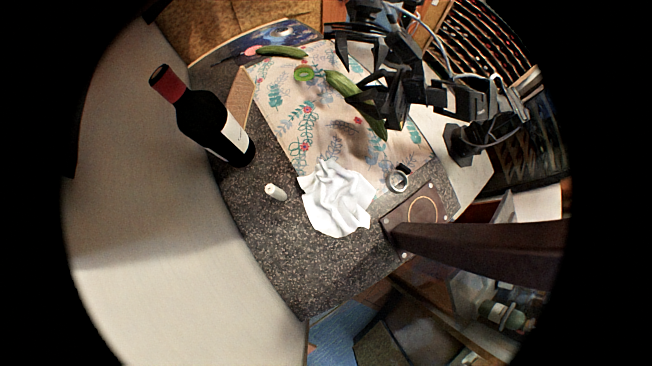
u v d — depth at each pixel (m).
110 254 0.052
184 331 0.087
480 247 0.104
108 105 0.059
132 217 0.100
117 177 0.087
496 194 0.830
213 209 0.305
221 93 0.409
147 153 0.156
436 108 0.196
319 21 0.561
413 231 0.263
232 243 0.308
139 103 0.138
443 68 1.089
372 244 0.360
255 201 0.371
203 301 0.145
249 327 0.185
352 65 0.417
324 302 0.344
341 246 0.360
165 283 0.107
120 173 0.093
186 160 0.275
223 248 0.266
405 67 0.197
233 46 0.439
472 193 0.524
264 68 0.417
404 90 0.199
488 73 0.551
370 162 0.380
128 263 0.071
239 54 0.421
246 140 0.319
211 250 0.229
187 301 0.121
